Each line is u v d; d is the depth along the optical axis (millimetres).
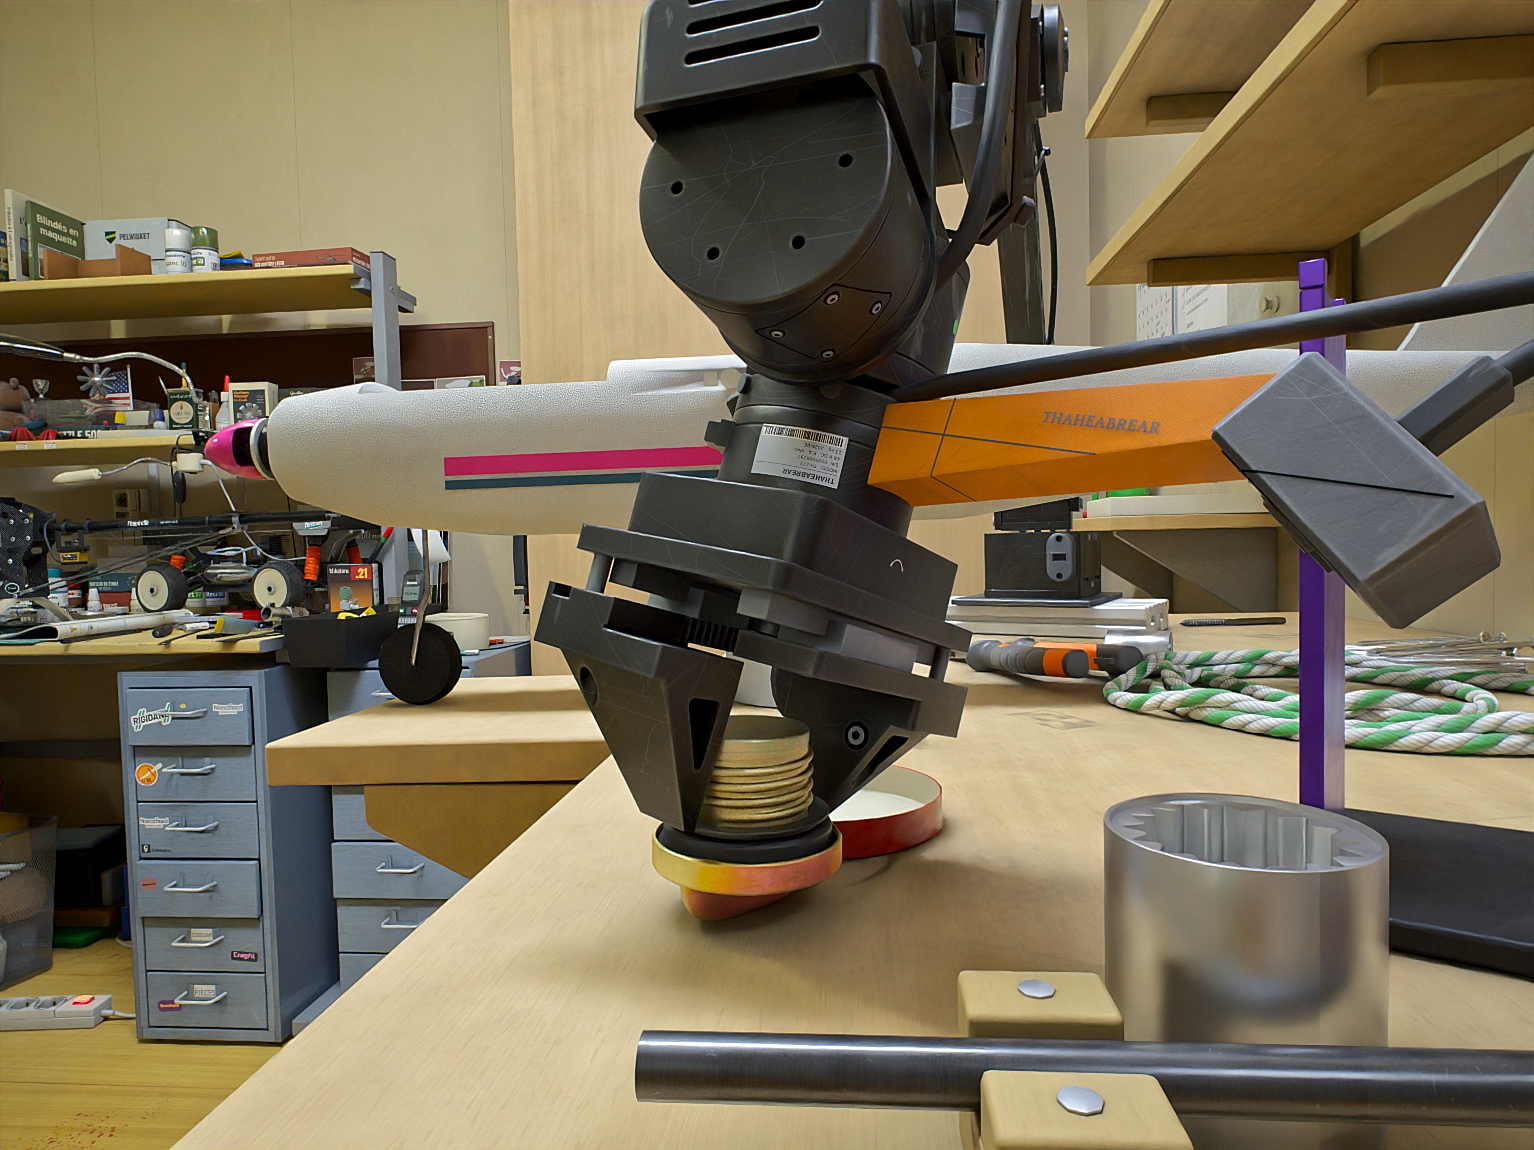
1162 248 1019
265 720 1667
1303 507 167
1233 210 902
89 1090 1576
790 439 245
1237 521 1147
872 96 191
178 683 1678
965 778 394
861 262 194
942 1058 137
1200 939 152
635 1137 162
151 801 1703
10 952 2084
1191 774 392
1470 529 155
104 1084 1593
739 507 231
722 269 197
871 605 238
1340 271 1028
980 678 664
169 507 2422
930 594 270
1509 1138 156
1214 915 151
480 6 2294
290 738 527
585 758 499
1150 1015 160
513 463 574
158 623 1923
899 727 269
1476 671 589
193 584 2174
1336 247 1027
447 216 2325
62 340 2427
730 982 218
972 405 228
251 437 612
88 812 2481
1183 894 154
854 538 233
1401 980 211
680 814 234
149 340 2393
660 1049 141
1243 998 149
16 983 1967
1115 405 203
